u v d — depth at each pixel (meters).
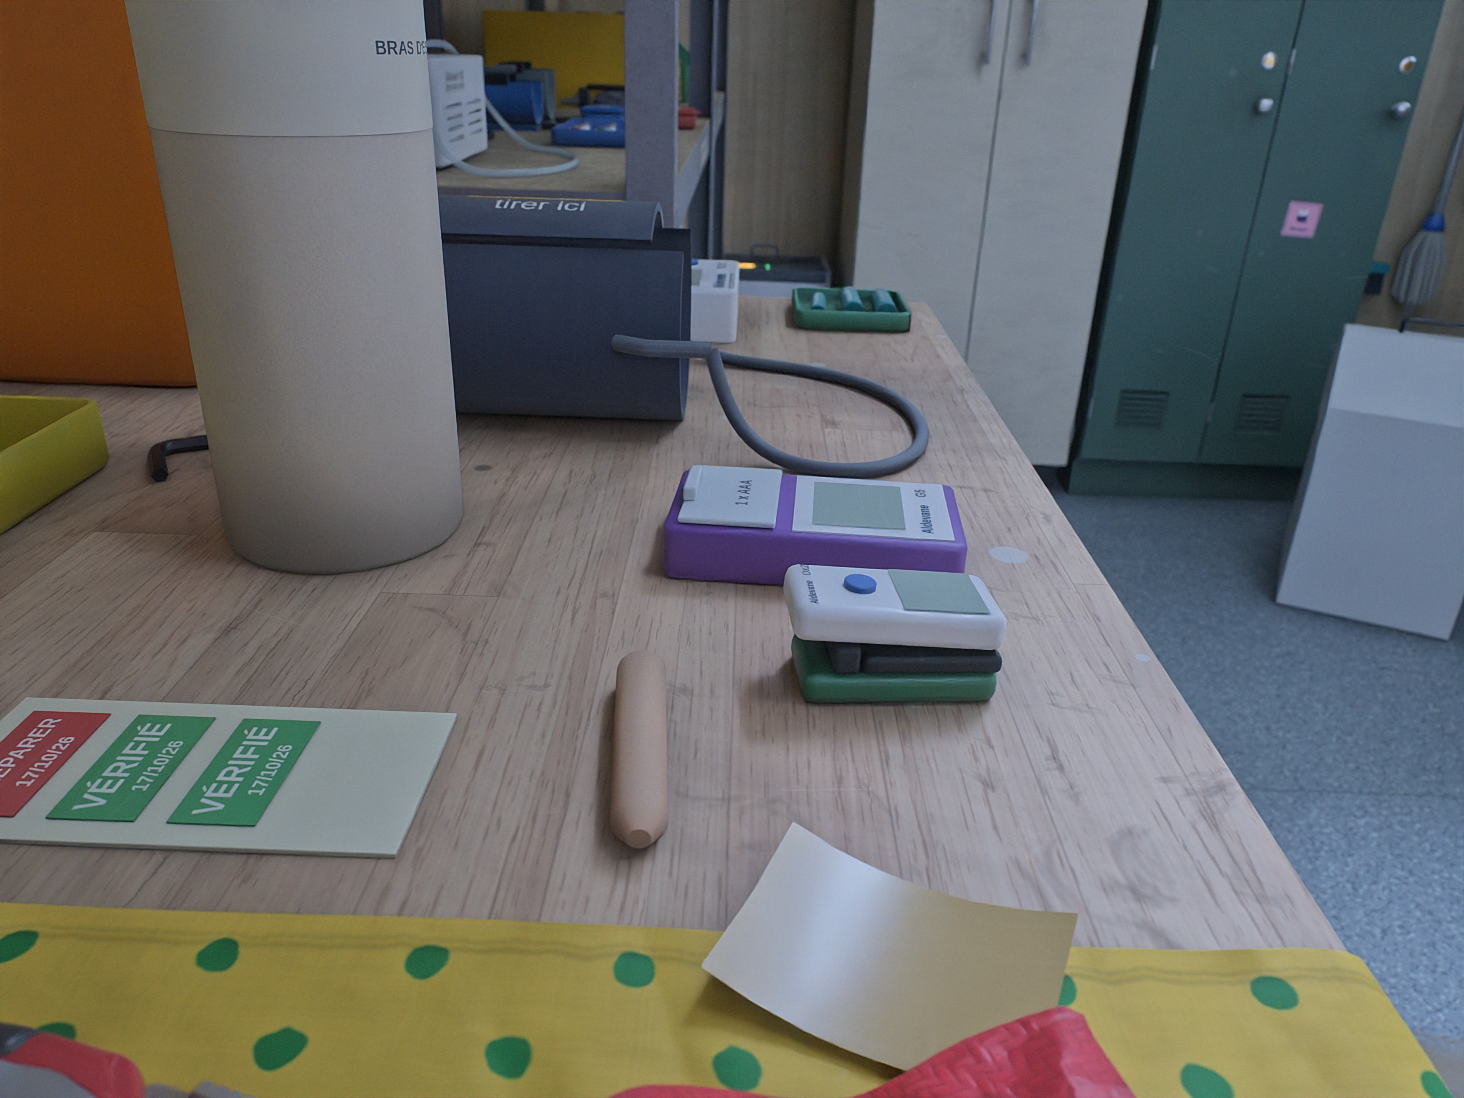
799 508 0.407
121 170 0.531
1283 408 2.693
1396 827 1.651
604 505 0.459
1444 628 2.177
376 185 0.349
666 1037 0.215
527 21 1.692
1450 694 2.003
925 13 2.343
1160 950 0.240
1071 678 0.344
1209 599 2.322
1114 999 0.227
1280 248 2.527
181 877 0.252
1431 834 1.639
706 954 0.235
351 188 0.344
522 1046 0.212
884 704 0.327
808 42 2.816
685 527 0.390
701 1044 0.214
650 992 0.225
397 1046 0.211
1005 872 0.262
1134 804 0.287
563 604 0.378
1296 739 1.856
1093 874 0.262
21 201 0.539
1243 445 2.735
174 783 0.281
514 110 1.315
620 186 0.873
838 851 0.258
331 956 0.231
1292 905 0.255
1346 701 1.970
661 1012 0.221
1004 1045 0.200
